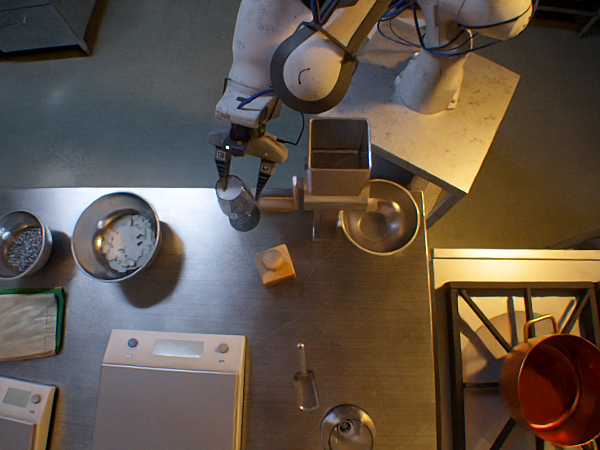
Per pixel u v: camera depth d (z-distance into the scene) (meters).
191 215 0.749
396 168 1.336
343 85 0.429
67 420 0.640
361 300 0.687
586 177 1.640
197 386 0.604
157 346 0.646
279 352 0.666
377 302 0.685
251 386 0.650
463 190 0.924
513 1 0.619
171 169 1.726
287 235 0.729
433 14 0.722
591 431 0.576
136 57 1.938
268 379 0.653
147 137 1.783
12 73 1.959
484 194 1.633
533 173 1.655
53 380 0.662
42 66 1.959
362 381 0.646
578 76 1.810
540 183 1.639
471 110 0.992
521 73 1.822
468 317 0.761
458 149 0.958
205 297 0.700
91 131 1.810
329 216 0.634
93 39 1.997
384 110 1.000
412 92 0.959
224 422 0.586
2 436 0.585
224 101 0.508
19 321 0.684
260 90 0.520
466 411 0.705
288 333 0.675
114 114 1.833
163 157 1.747
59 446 0.626
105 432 0.586
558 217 1.588
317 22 0.387
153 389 0.605
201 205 0.755
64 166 1.757
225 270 0.713
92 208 0.690
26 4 1.546
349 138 0.474
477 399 0.712
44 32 1.726
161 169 1.728
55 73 1.937
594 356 0.618
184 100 1.838
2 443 0.582
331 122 0.439
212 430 0.583
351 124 0.442
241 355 0.635
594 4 1.715
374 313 0.679
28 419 0.605
